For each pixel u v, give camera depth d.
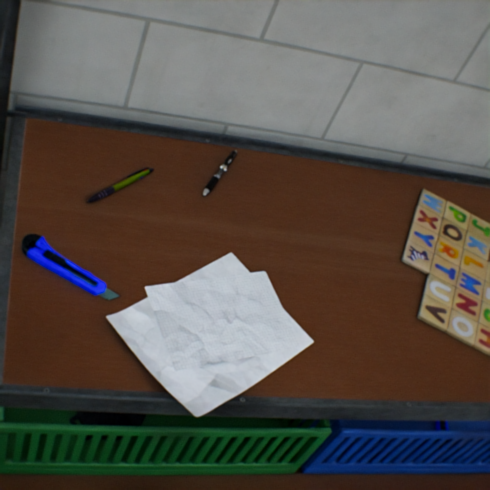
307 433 1.332
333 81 1.355
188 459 1.361
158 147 1.310
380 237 1.344
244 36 1.252
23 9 1.152
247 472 1.450
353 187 1.410
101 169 1.233
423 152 1.535
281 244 1.254
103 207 1.182
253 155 1.377
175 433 1.253
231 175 1.323
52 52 1.227
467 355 1.228
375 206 1.395
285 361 1.103
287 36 1.262
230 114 1.390
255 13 1.217
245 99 1.365
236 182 1.316
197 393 1.013
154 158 1.289
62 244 1.110
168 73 1.295
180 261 1.161
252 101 1.371
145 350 1.036
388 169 1.480
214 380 1.041
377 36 1.283
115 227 1.163
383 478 1.549
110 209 1.184
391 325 1.216
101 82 1.292
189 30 1.228
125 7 1.176
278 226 1.279
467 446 1.494
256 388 1.057
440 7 1.247
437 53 1.328
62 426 1.190
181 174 1.285
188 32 1.231
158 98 1.337
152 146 1.307
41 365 0.973
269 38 1.261
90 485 1.344
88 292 1.070
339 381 1.111
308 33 1.262
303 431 1.328
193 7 1.193
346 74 1.345
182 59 1.275
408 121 1.458
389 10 1.241
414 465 1.536
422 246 1.353
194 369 1.044
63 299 1.049
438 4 1.241
